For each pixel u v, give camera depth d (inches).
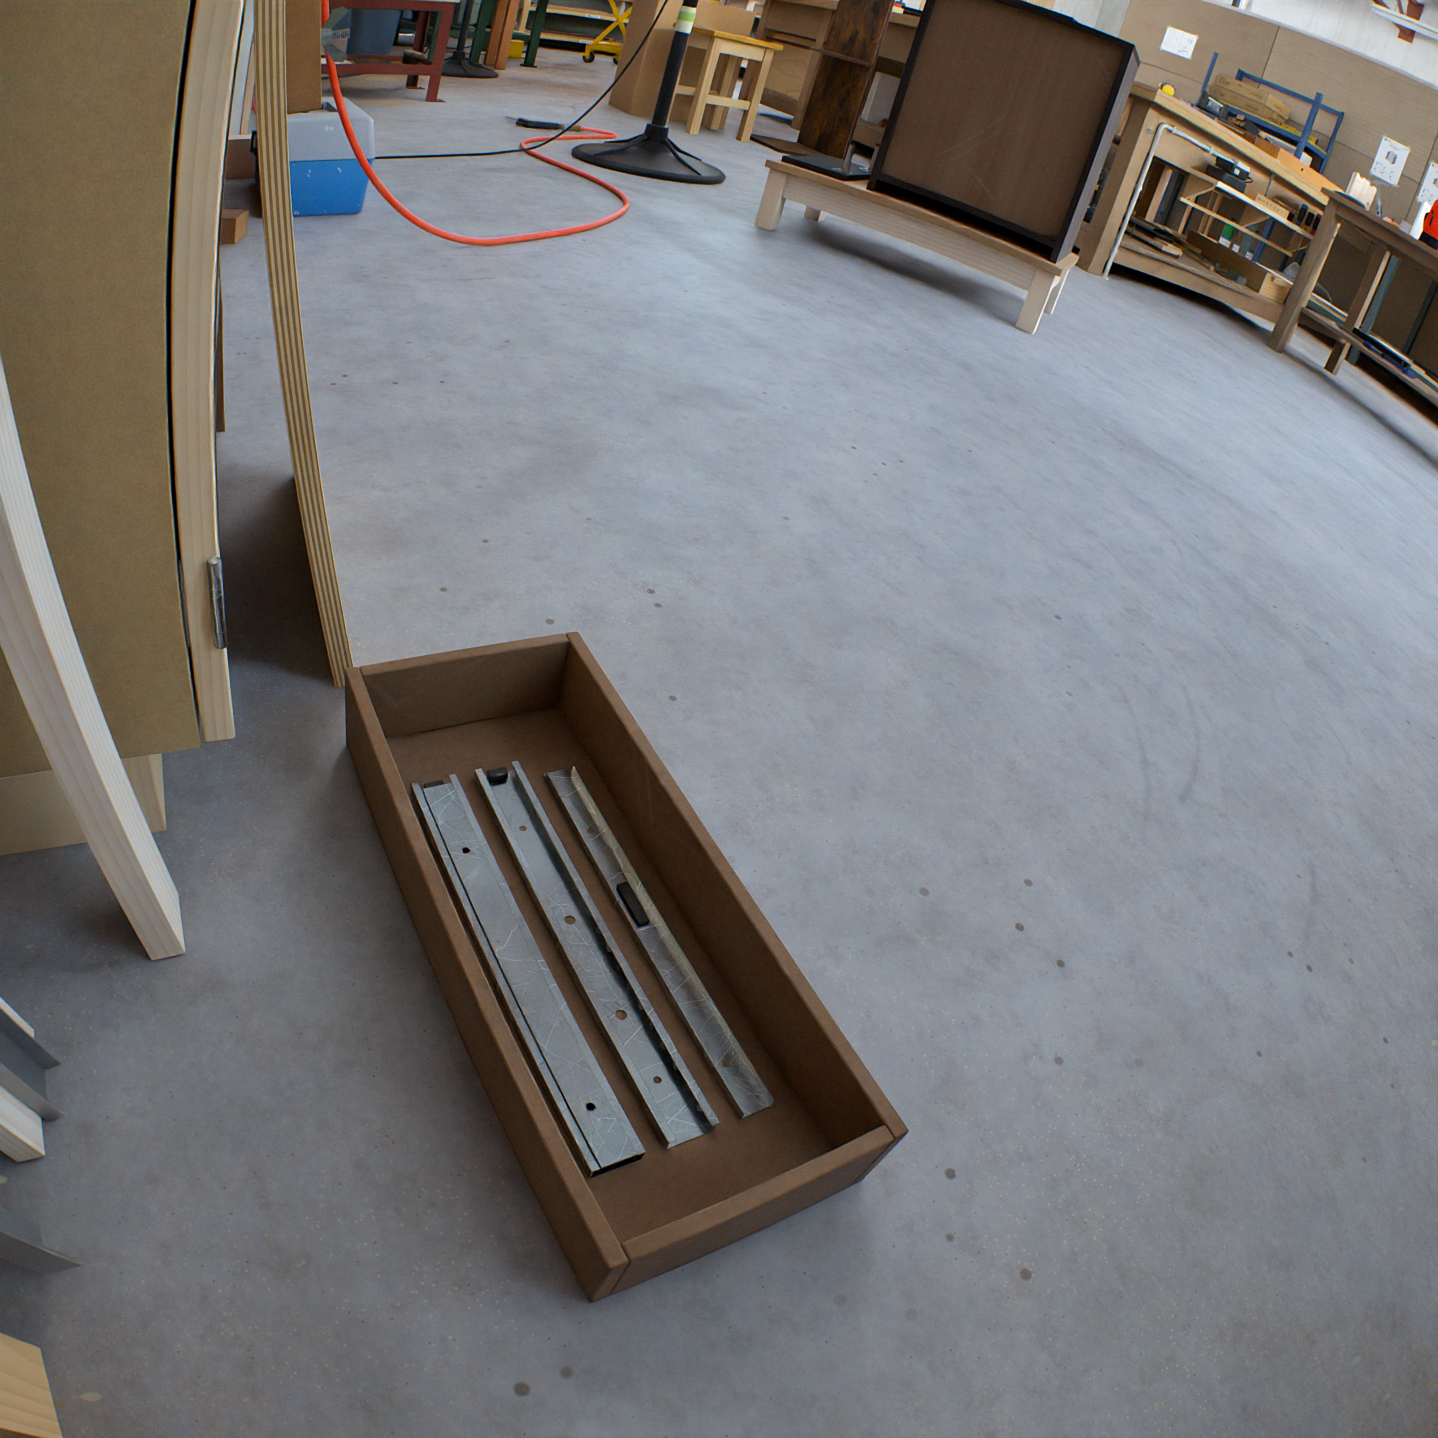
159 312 12.10
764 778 25.18
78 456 12.95
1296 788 31.45
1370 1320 15.97
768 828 23.91
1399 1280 16.85
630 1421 13.05
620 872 21.52
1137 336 85.19
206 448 14.15
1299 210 109.28
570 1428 12.73
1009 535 39.74
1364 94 153.10
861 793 25.63
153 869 16.16
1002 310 73.80
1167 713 32.62
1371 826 31.10
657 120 85.01
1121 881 25.49
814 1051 17.52
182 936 17.36
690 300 53.68
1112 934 23.89
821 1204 16.91
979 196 66.61
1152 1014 22.12
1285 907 26.37
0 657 14.48
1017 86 59.85
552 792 22.79
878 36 111.38
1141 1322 15.80
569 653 23.78
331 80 39.26
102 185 10.19
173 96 9.80
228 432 32.00
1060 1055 20.66
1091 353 71.69
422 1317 13.58
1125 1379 14.78
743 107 118.24
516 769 22.62
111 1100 14.56
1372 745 35.83
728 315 52.99
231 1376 11.72
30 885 17.11
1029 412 53.71
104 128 9.58
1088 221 111.35
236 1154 14.71
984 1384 14.52
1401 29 191.28
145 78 9.36
